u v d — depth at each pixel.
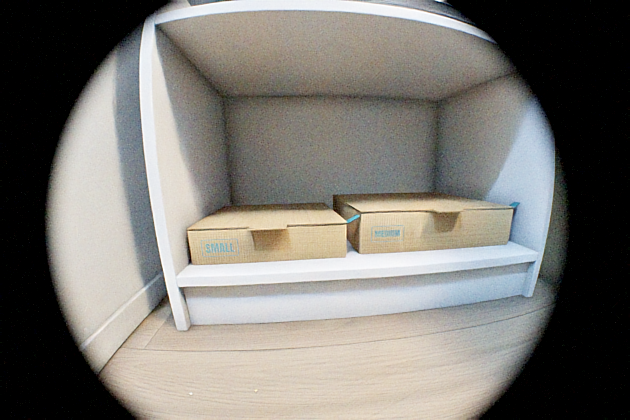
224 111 0.618
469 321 0.352
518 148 0.406
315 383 0.260
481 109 0.494
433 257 0.380
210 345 0.322
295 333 0.350
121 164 0.344
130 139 0.365
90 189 0.278
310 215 0.433
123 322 0.319
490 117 0.470
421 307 0.391
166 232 0.313
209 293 0.355
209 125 0.497
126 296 0.343
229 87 0.534
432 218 0.397
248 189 0.679
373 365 0.283
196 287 0.351
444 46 0.332
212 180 0.514
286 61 0.411
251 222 0.385
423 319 0.369
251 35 0.315
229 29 0.293
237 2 0.250
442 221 0.399
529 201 0.391
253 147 0.652
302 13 0.267
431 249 0.411
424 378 0.255
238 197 0.682
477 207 0.401
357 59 0.405
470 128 0.539
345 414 0.219
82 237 0.262
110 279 0.310
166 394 0.235
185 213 0.374
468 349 0.293
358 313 0.384
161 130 0.298
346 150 0.674
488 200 0.501
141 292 0.375
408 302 0.387
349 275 0.349
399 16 0.267
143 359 0.285
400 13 0.266
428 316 0.376
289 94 0.613
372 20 0.280
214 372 0.274
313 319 0.380
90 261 0.273
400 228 0.397
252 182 0.675
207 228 0.357
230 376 0.269
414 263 0.359
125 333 0.319
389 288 0.377
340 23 0.290
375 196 0.581
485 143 0.496
